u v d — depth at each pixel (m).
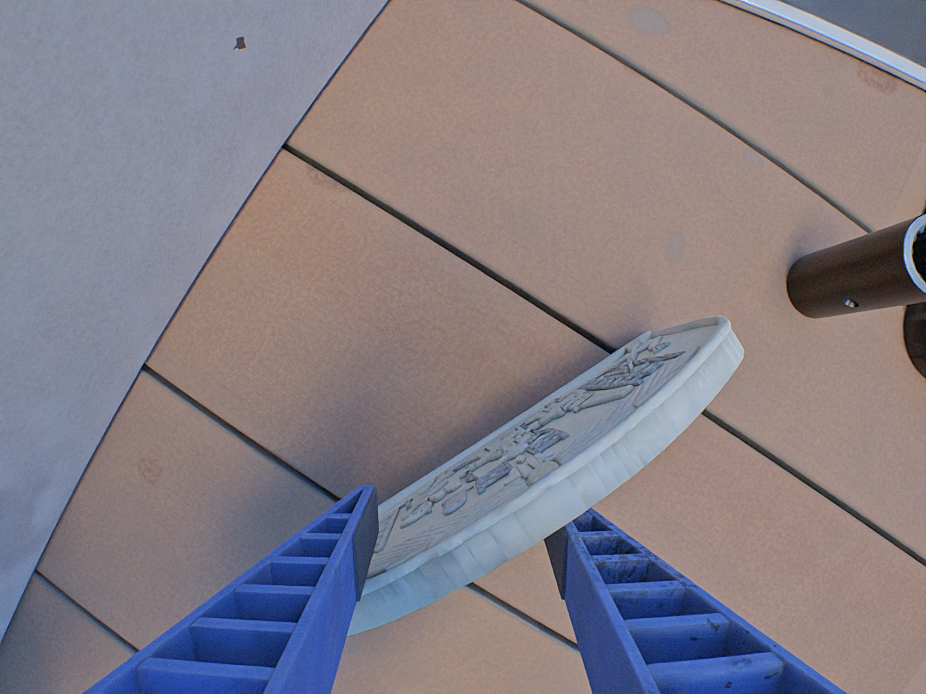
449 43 0.263
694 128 0.262
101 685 0.066
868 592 0.255
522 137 0.262
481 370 0.258
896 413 0.258
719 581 0.255
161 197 0.196
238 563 0.254
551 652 0.254
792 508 0.256
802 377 0.259
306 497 0.256
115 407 0.247
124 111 0.154
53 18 0.114
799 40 0.264
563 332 0.259
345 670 0.253
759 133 0.263
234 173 0.232
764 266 0.260
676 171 0.262
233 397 0.257
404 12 0.264
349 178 0.261
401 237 0.260
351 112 0.262
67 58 0.125
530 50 0.263
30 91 0.120
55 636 0.252
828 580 0.255
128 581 0.254
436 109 0.262
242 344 0.258
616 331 0.259
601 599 0.094
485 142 0.262
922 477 0.257
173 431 0.256
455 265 0.260
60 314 0.178
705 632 0.085
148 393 0.257
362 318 0.259
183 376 0.257
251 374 0.257
